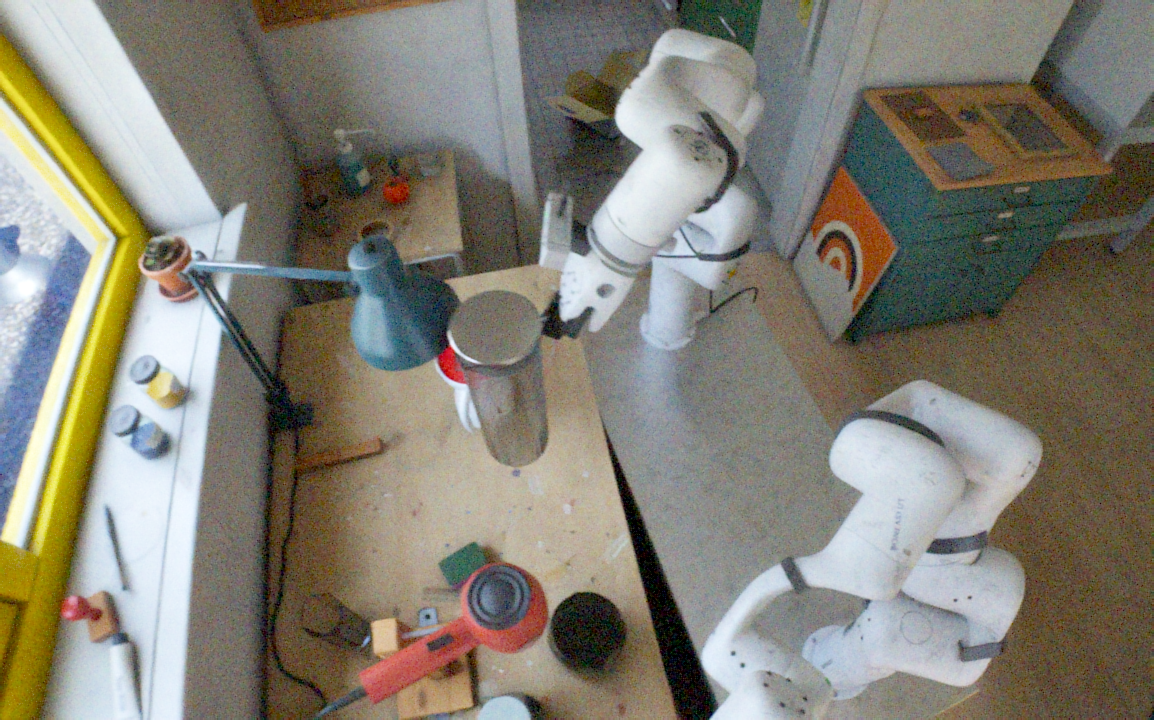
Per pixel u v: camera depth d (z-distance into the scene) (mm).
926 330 2292
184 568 747
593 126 2918
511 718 678
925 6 1640
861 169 1971
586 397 1235
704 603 1062
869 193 1955
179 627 704
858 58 1743
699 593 1072
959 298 2138
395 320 707
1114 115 1866
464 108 1643
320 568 1036
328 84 1485
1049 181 1685
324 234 1516
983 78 1901
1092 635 1648
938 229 1771
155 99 901
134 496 800
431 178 1636
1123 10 1742
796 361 2207
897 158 1768
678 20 3315
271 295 1323
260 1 1261
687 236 1120
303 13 1311
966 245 1871
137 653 683
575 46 3421
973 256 1932
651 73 594
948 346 2250
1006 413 2087
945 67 1838
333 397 1231
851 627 854
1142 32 1701
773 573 617
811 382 2158
